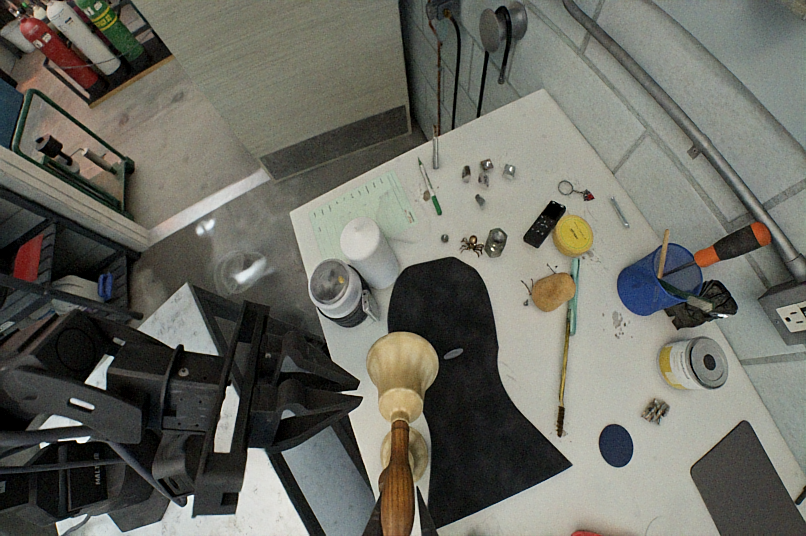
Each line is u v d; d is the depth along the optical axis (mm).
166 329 572
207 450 145
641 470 408
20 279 1006
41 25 1776
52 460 349
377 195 611
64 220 1280
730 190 373
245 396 184
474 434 446
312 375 256
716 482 384
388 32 1217
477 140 633
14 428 139
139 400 162
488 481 423
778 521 354
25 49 2911
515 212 568
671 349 430
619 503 398
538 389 463
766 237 316
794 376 357
